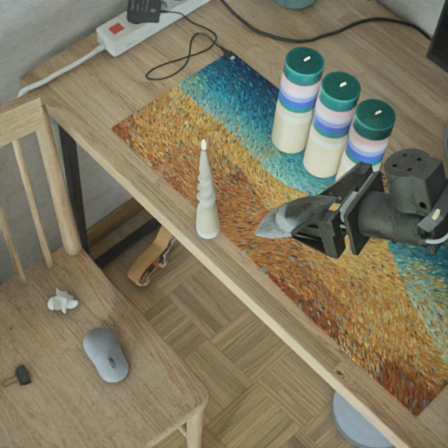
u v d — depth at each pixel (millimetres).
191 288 2196
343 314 1337
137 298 2170
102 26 1597
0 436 1486
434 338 1323
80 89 1560
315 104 1423
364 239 1169
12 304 1632
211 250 1389
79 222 1965
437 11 1655
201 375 2066
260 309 1338
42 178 1888
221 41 1650
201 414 1622
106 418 1520
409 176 1040
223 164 1482
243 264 1378
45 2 1515
